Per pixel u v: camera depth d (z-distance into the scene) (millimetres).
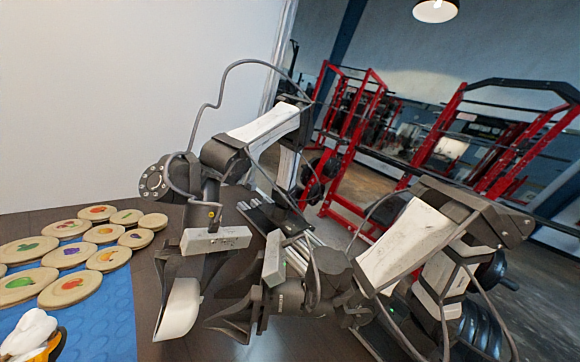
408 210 332
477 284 327
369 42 5861
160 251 312
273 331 450
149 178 287
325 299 330
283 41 763
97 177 601
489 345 1107
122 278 455
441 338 420
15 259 433
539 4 4186
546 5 4148
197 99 679
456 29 4788
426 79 5147
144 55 547
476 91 4663
